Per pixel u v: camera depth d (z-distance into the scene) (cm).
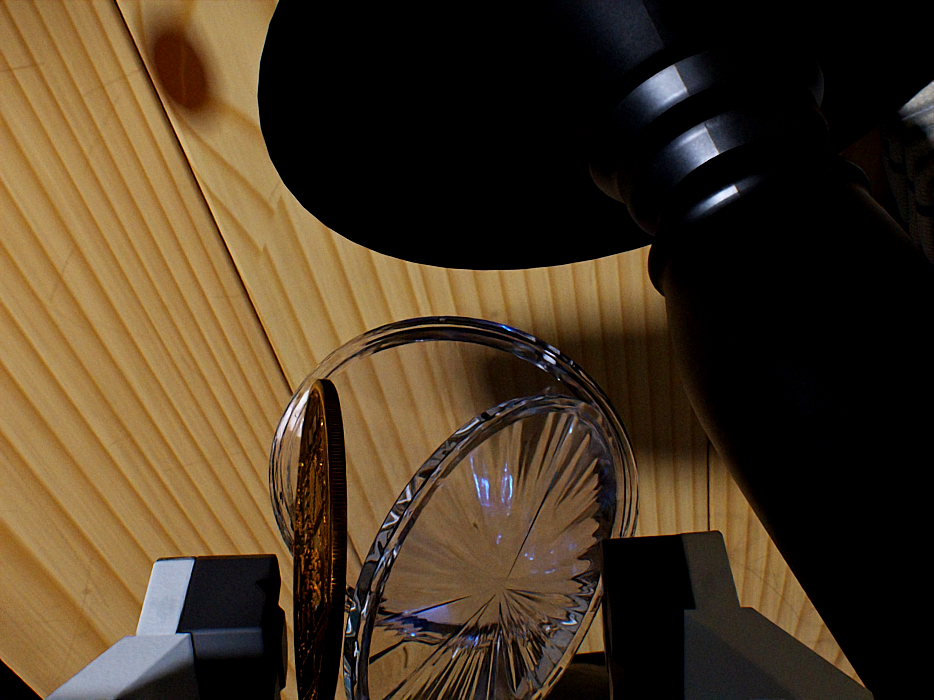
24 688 278.8
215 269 39.3
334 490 18.8
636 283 45.4
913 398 27.8
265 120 33.9
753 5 32.8
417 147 37.3
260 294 40.6
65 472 44.5
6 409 41.3
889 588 26.9
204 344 41.6
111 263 37.9
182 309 40.2
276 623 21.6
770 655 18.7
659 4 32.4
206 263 39.0
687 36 32.3
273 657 21.3
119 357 41.0
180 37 32.9
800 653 18.7
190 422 44.3
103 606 51.3
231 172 36.6
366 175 37.0
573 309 45.5
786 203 30.0
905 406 27.7
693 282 30.3
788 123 31.7
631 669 20.1
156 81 33.7
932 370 28.1
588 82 33.2
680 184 31.7
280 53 32.4
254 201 37.7
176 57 33.3
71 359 40.5
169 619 20.1
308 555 20.6
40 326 39.0
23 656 52.4
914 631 26.5
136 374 41.8
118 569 49.7
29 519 45.9
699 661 19.6
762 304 29.0
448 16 34.4
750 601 67.6
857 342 28.2
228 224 38.1
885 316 28.5
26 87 32.7
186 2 32.2
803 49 32.6
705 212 30.6
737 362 29.1
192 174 36.5
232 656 20.0
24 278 37.5
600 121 32.6
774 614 69.7
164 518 48.0
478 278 42.9
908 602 26.6
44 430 42.6
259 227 38.5
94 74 33.0
